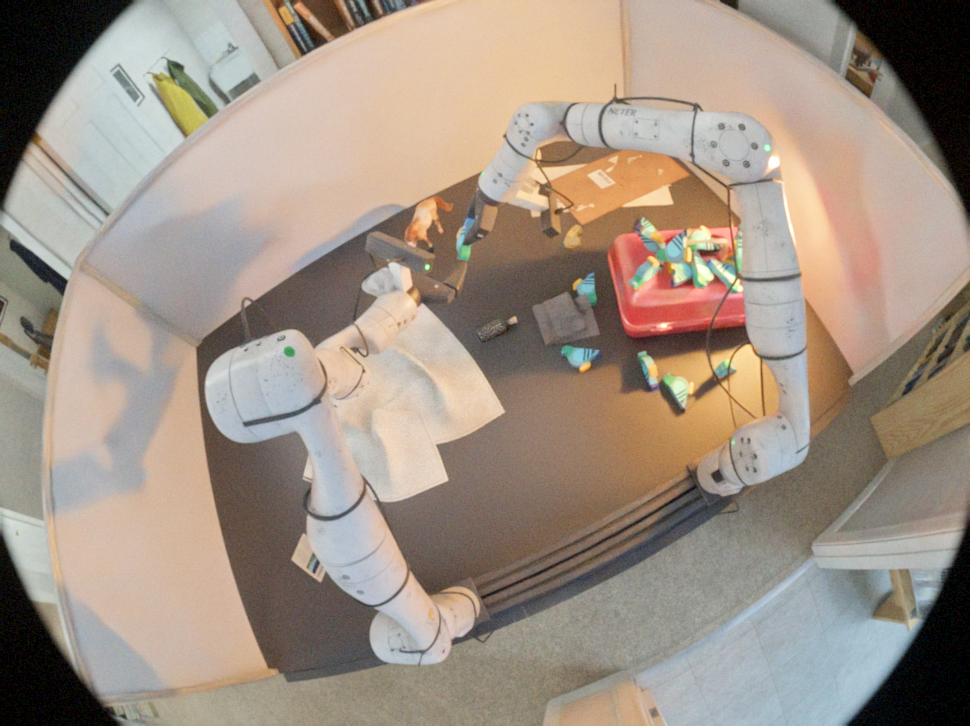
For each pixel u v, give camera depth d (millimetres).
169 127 1957
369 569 407
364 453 1004
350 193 1141
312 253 1267
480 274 1126
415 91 934
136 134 1325
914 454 972
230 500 1039
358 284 1208
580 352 966
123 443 772
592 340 990
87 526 527
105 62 1067
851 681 826
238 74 2910
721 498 792
